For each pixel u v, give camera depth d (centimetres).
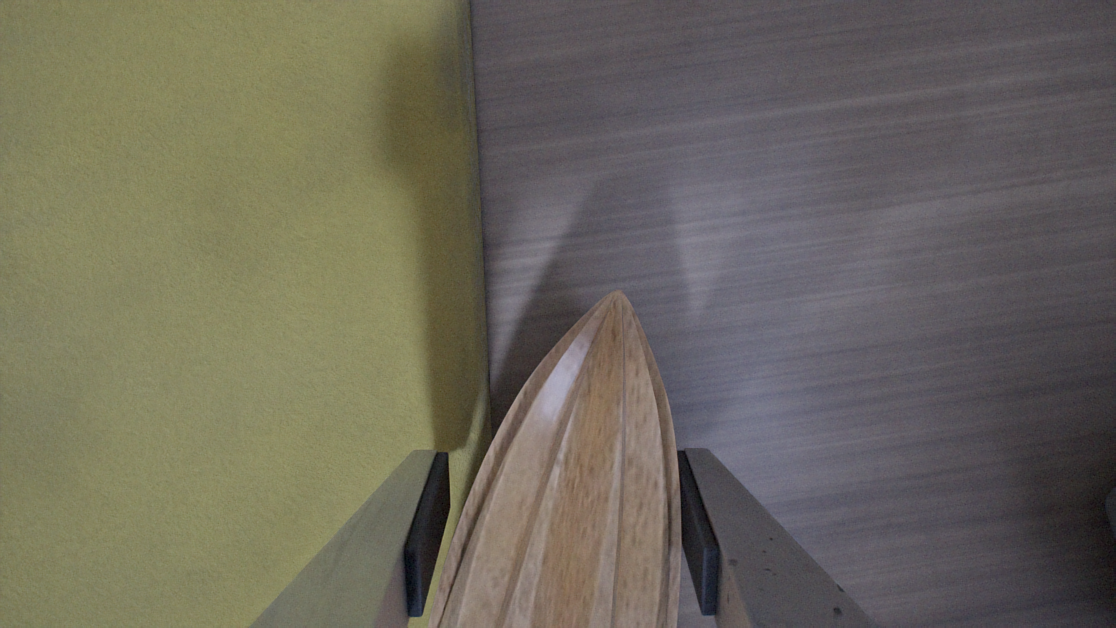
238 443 15.2
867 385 15.7
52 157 14.6
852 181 15.3
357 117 14.7
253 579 15.4
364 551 10.9
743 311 15.5
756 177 15.2
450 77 14.8
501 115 15.0
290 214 14.8
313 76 14.6
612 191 15.2
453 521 15.5
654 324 15.5
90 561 15.3
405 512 12.0
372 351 15.1
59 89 14.5
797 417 15.7
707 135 15.1
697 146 15.1
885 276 15.5
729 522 11.6
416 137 14.8
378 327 15.1
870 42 15.0
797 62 15.0
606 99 15.0
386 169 14.8
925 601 16.1
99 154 14.6
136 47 14.5
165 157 14.7
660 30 14.9
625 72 15.0
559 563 11.7
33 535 15.2
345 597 9.9
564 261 15.3
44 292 14.8
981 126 15.3
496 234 15.2
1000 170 15.3
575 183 15.2
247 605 15.5
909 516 16.0
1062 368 15.8
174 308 14.9
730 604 10.4
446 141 14.9
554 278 15.3
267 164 14.7
